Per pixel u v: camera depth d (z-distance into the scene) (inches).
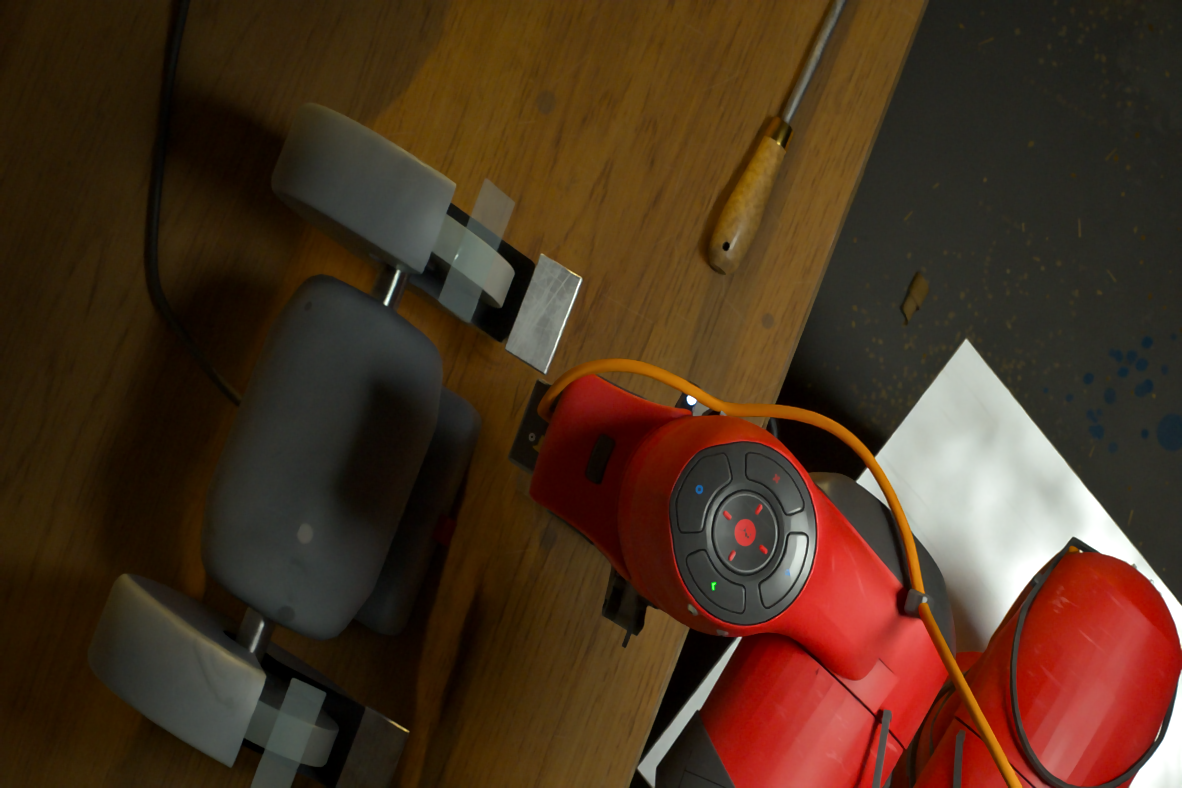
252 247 55.71
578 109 55.78
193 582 55.50
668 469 35.22
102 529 55.53
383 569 53.33
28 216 55.73
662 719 90.79
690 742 37.13
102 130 55.79
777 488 34.57
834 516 36.02
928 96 91.41
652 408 39.68
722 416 36.42
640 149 55.75
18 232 55.73
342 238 50.84
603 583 55.48
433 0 55.85
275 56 55.82
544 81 55.80
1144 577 45.85
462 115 55.78
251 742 52.02
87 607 55.49
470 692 55.42
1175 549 90.93
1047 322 91.17
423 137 55.77
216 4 55.86
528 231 55.70
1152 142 91.35
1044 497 59.76
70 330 55.66
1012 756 44.47
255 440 48.52
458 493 55.54
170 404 55.61
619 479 39.63
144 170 55.76
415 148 55.76
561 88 55.79
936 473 59.78
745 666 37.10
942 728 50.49
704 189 55.72
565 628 55.45
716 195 55.72
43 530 55.54
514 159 55.75
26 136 55.79
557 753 55.37
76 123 55.79
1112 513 90.97
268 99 55.80
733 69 55.80
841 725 36.41
